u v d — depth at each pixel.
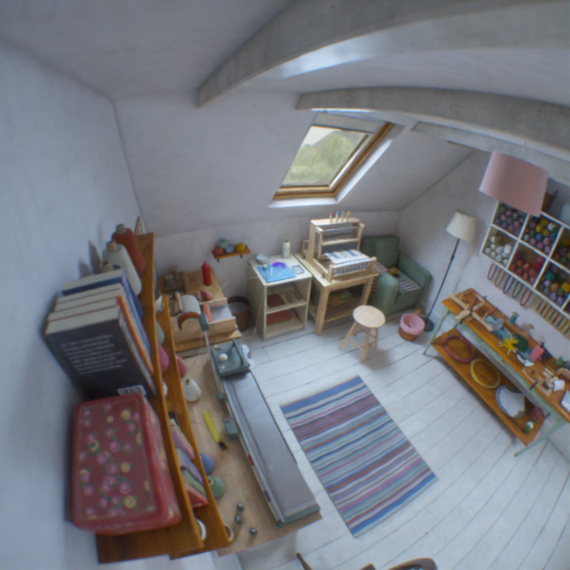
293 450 1.802
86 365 0.327
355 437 1.889
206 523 0.461
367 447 1.806
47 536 0.130
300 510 0.864
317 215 2.809
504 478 1.359
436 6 0.088
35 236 0.294
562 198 1.312
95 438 0.270
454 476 1.488
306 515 0.843
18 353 0.212
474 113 0.457
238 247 2.511
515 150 0.954
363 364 2.550
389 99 0.695
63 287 0.360
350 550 1.130
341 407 2.136
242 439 1.156
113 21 0.198
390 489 1.486
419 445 1.777
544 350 1.612
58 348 0.289
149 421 0.321
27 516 0.122
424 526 1.200
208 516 0.478
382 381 2.369
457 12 0.082
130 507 0.206
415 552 1.052
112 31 0.226
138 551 0.203
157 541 0.222
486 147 1.119
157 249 2.275
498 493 1.268
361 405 2.148
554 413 1.196
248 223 2.536
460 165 2.227
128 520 0.192
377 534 1.208
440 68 0.362
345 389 2.295
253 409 1.299
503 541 0.943
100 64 0.353
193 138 1.268
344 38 0.175
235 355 1.532
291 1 0.210
